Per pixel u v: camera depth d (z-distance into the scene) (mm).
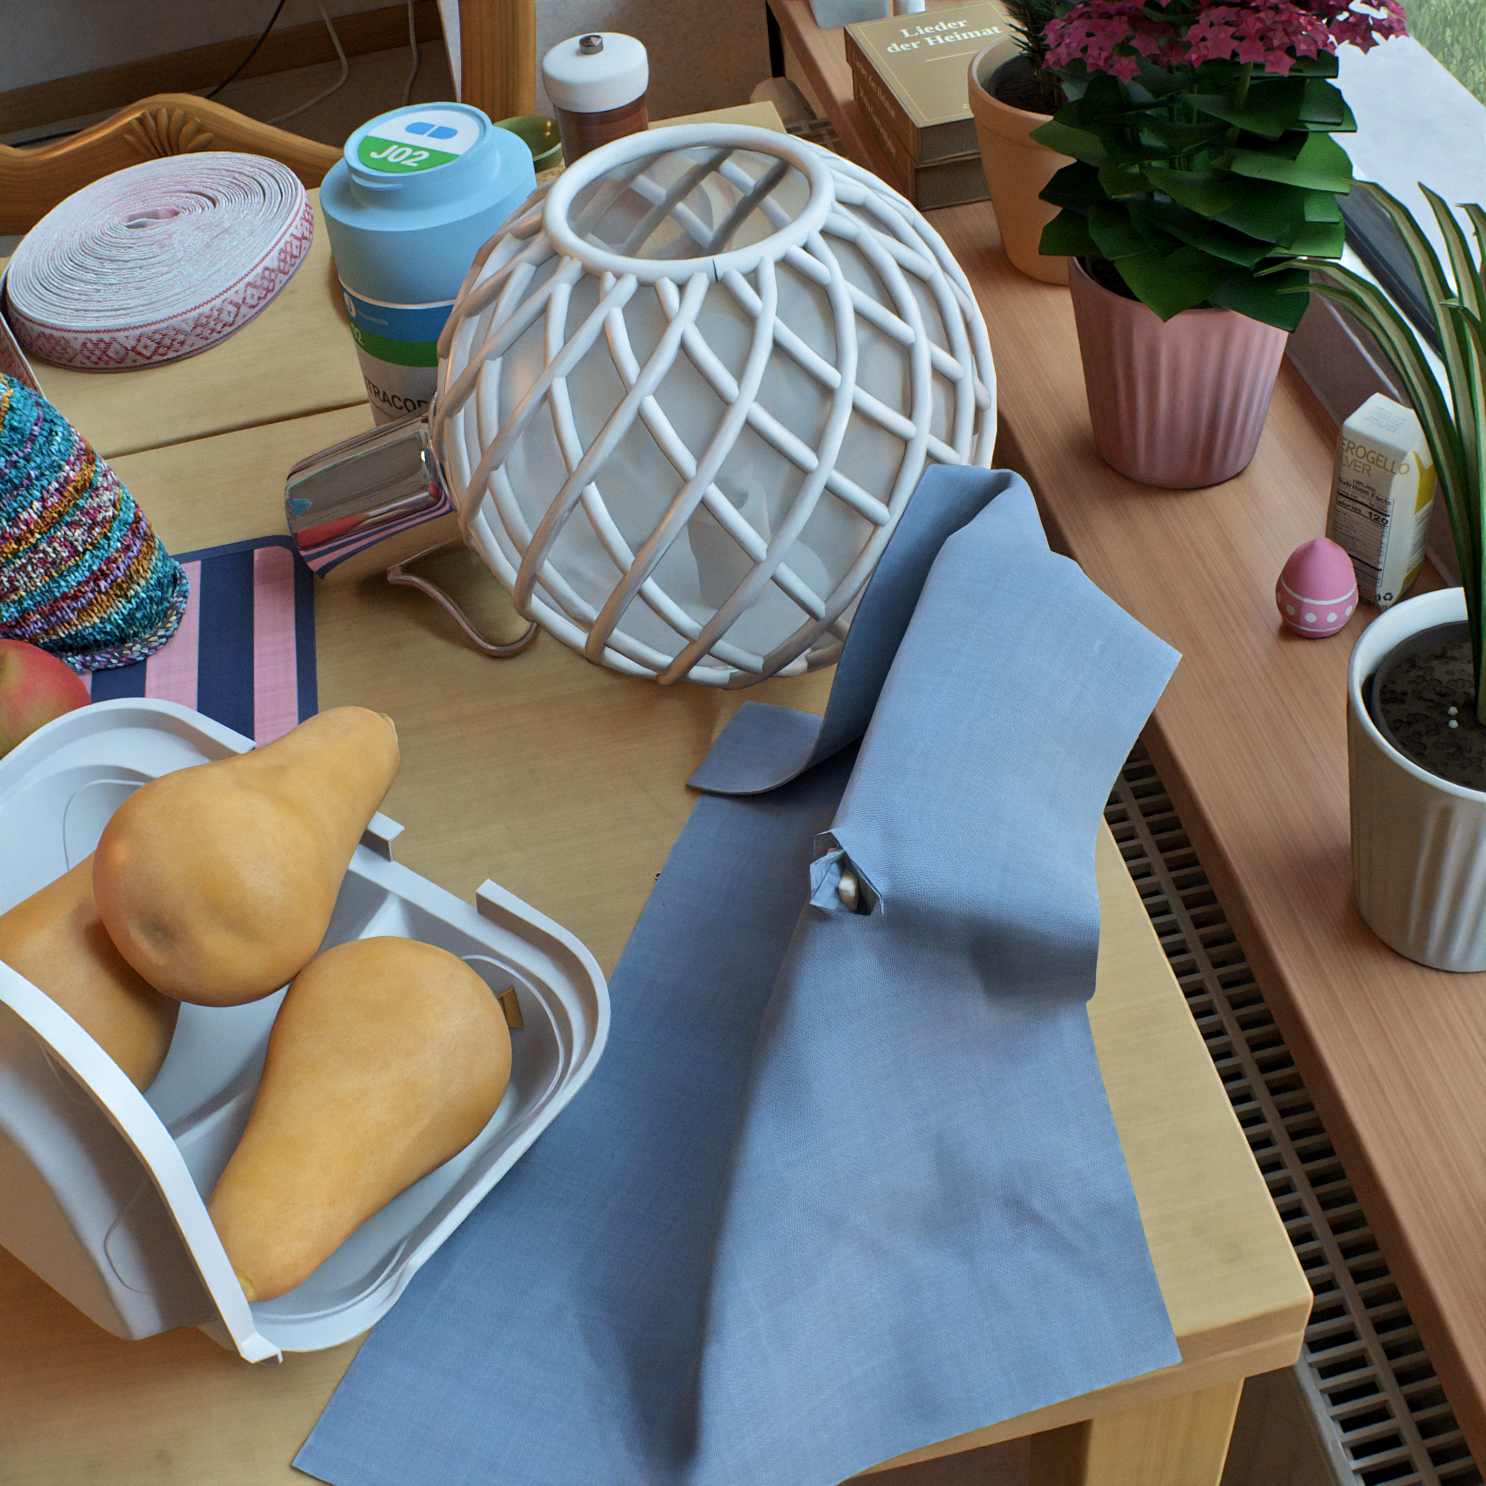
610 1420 526
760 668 664
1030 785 508
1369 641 807
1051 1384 526
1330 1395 851
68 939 566
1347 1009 831
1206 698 968
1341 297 757
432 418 717
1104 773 526
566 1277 559
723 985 626
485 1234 571
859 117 1401
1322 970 847
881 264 621
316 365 896
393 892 619
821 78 1455
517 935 604
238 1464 526
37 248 954
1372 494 952
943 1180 515
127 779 665
